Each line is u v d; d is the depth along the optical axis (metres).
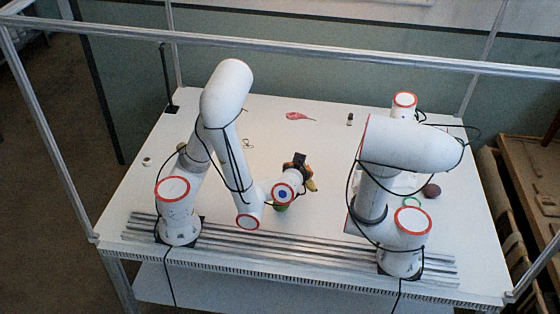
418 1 1.847
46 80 3.578
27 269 2.221
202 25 2.076
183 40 0.913
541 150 2.146
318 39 2.043
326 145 1.922
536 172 1.999
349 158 1.861
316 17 1.970
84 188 2.667
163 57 1.875
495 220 1.977
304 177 1.522
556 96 2.075
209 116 1.092
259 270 1.423
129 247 1.474
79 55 3.912
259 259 1.449
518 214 2.359
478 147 2.346
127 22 2.121
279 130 1.992
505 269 1.458
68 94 3.435
